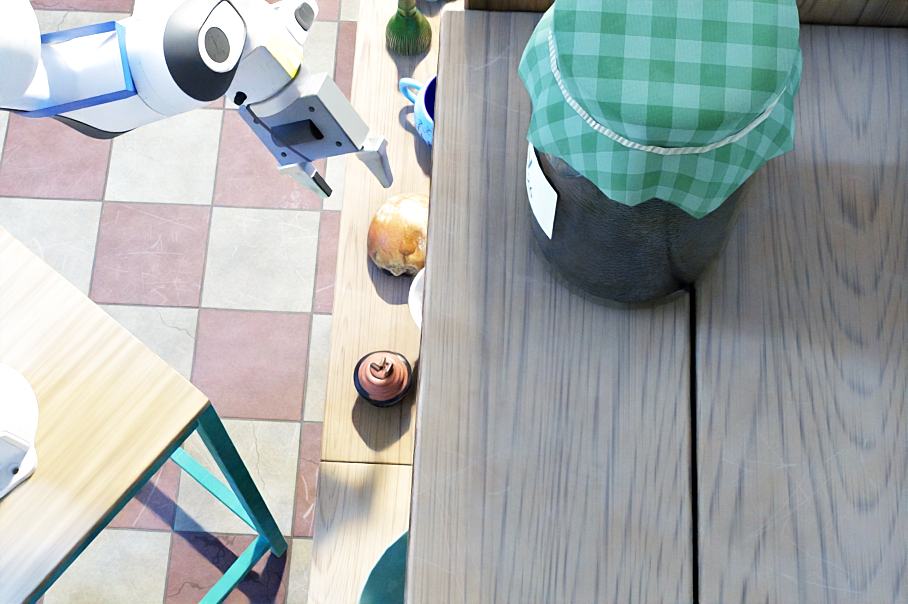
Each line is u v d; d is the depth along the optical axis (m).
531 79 0.545
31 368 1.624
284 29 1.366
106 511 1.565
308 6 1.411
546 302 0.656
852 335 0.650
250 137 2.648
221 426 1.700
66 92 1.277
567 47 0.507
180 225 2.585
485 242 0.667
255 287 2.540
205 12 1.253
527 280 0.660
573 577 0.610
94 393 1.613
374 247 1.654
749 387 0.641
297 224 2.584
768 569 0.612
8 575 1.539
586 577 0.610
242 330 2.511
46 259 2.563
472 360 0.646
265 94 1.366
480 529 0.618
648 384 0.641
